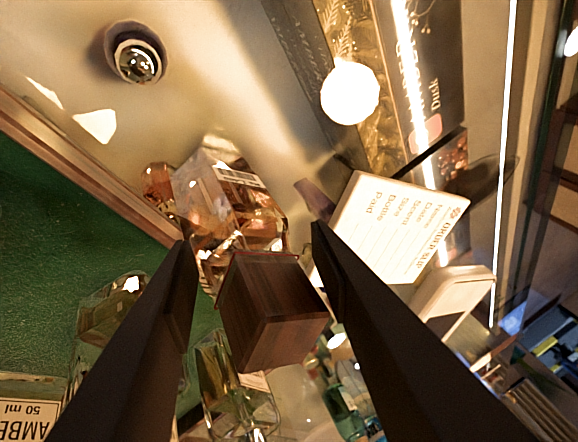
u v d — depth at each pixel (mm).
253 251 98
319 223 98
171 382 67
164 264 82
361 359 70
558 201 1977
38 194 124
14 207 123
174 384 69
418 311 334
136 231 151
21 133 98
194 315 204
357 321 69
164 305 70
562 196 1923
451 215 266
